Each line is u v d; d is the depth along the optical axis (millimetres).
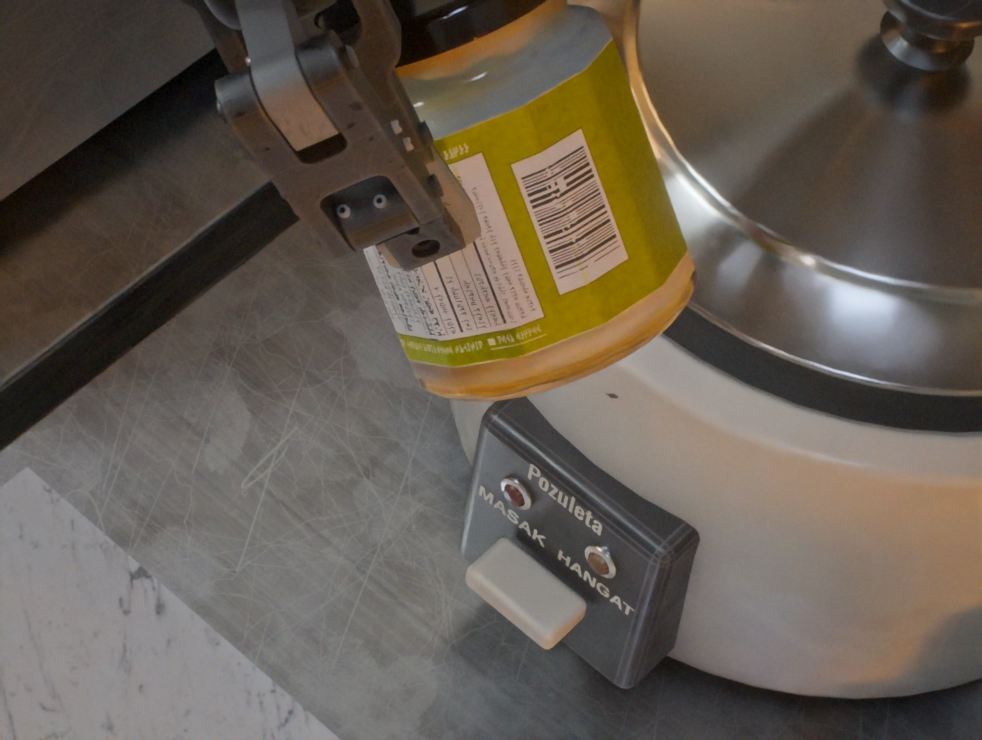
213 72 1106
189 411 1010
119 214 1059
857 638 894
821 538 845
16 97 993
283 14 521
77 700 934
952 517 830
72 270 1041
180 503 987
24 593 956
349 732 941
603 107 620
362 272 1055
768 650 910
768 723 960
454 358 633
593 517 867
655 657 919
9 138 1007
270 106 514
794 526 843
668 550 857
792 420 819
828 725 962
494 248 616
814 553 852
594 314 624
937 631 893
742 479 834
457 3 601
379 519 991
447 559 985
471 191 611
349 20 623
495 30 604
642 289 631
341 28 619
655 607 880
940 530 836
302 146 526
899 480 815
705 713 959
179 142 1083
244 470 997
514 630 971
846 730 961
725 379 824
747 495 839
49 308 1030
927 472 816
